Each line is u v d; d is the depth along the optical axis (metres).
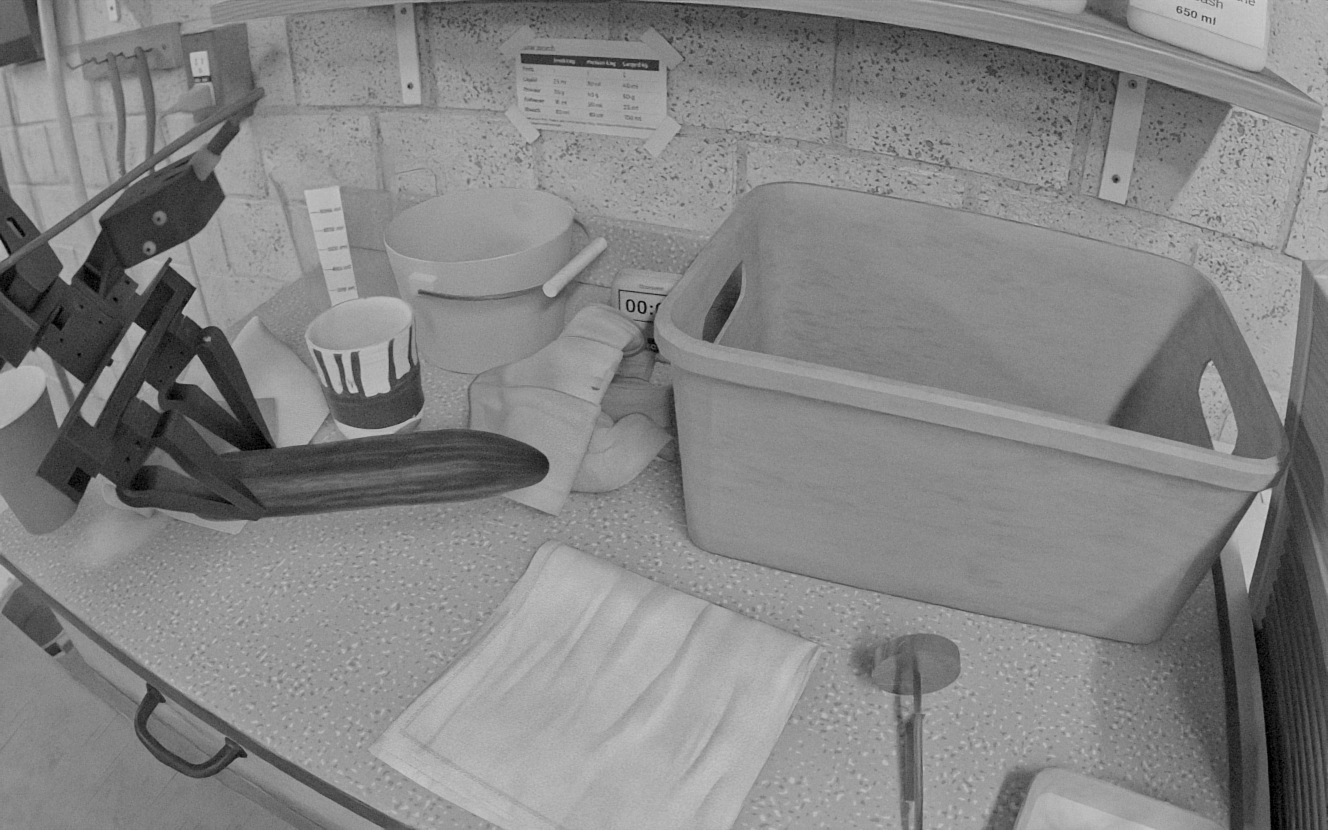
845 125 0.650
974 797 0.368
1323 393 0.344
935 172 0.641
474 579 0.501
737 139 0.695
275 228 0.971
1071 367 0.584
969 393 0.627
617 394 0.593
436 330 0.660
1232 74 0.357
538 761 0.391
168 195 0.281
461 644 0.459
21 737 0.506
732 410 0.432
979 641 0.452
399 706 0.422
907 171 0.646
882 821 0.363
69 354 0.320
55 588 0.473
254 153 0.913
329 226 0.714
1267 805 0.346
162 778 0.503
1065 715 0.403
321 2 0.566
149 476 0.345
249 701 0.416
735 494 0.471
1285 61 0.451
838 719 0.415
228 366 0.392
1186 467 0.340
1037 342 0.586
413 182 0.848
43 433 0.488
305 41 0.794
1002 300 0.582
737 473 0.460
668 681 0.433
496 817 0.367
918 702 0.394
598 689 0.430
